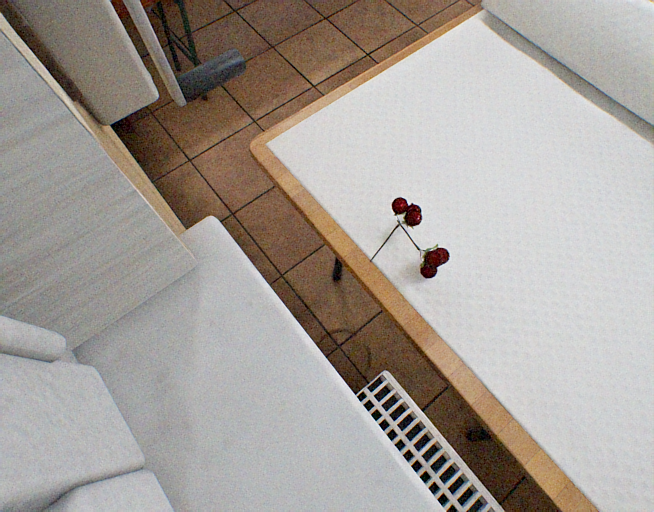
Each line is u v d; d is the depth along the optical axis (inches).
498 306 20.13
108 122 11.43
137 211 7.75
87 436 6.24
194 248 10.98
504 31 28.15
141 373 9.65
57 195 6.32
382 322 49.37
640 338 19.54
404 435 17.75
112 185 6.88
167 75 13.09
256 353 9.86
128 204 7.45
